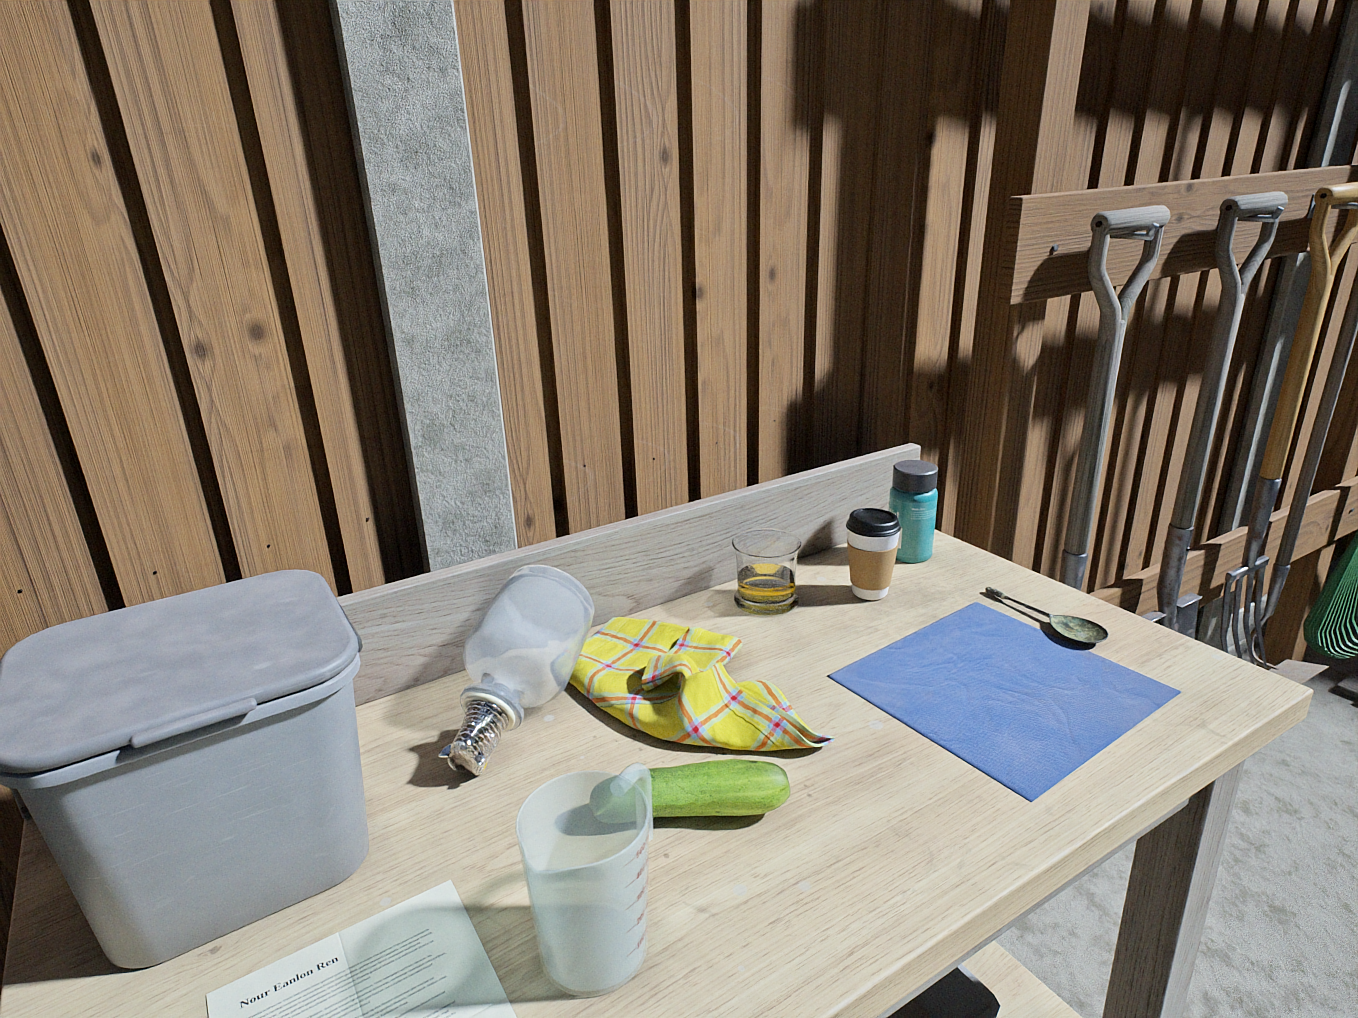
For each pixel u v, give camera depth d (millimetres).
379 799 760
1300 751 1991
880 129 1154
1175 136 1510
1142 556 1929
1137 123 1458
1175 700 862
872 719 844
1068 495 1690
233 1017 574
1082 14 1099
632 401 1072
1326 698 2173
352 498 922
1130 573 1913
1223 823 940
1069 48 1106
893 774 770
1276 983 1458
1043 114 1117
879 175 1178
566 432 1036
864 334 1264
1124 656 937
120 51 712
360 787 669
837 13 1066
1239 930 1552
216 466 839
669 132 999
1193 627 1663
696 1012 564
